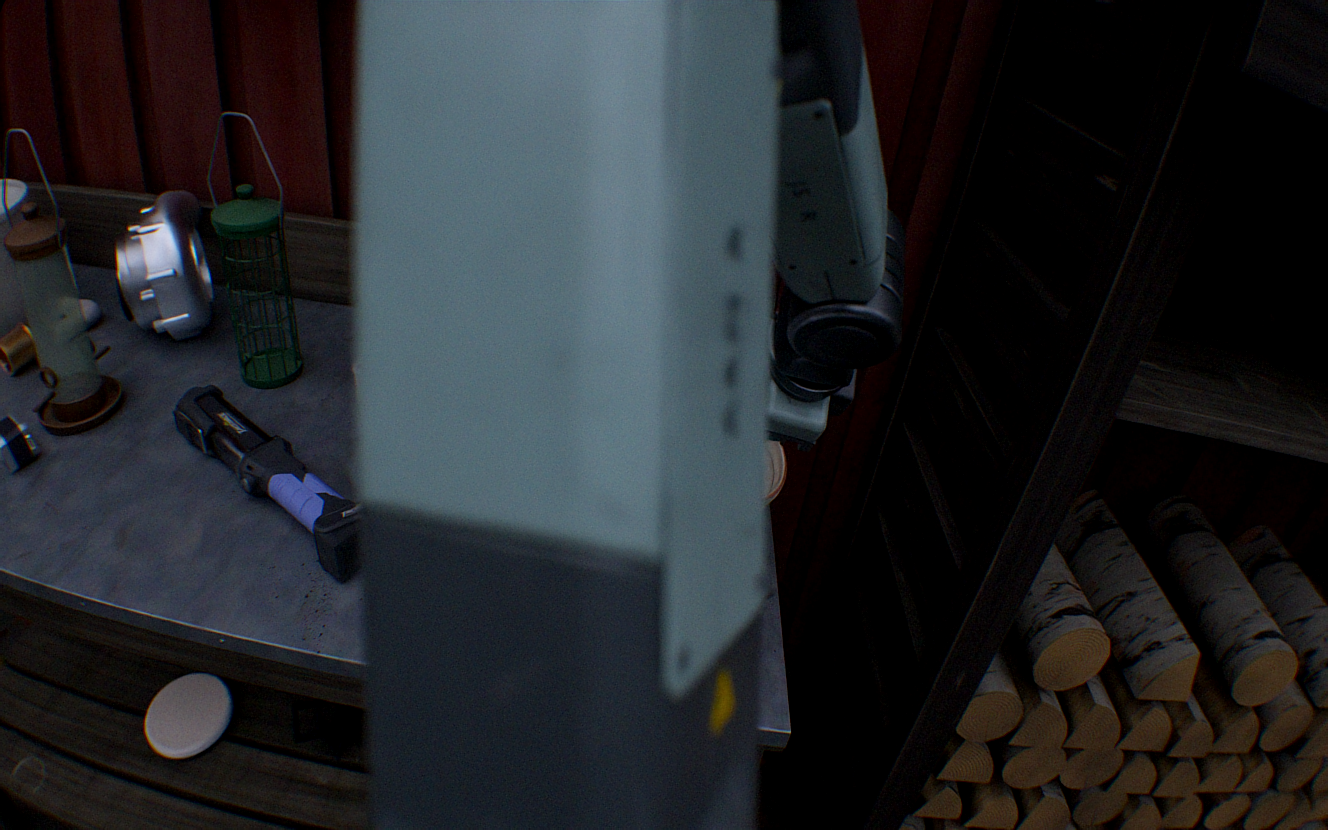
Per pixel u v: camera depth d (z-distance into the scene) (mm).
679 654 119
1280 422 672
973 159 876
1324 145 896
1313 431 672
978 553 740
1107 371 595
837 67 249
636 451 109
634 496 110
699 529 125
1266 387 743
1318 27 353
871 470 1138
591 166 104
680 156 109
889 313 387
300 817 1002
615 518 109
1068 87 879
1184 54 480
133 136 948
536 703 116
